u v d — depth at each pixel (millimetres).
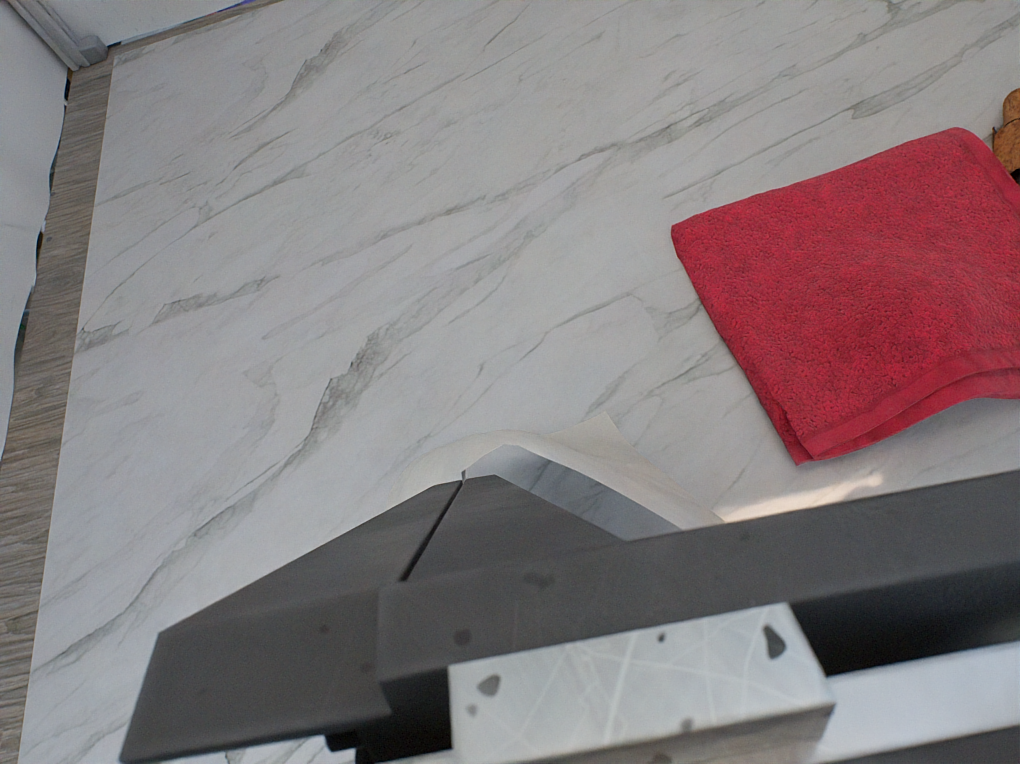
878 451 367
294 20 654
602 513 381
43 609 421
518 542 63
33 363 517
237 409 461
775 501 366
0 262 531
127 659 396
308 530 411
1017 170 418
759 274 414
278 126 587
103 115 645
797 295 400
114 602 414
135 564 423
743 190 462
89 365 505
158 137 612
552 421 412
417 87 575
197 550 419
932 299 359
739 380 401
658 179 481
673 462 386
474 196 507
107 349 508
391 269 490
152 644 397
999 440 358
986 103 456
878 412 357
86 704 388
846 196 427
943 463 358
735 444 384
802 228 423
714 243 430
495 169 515
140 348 503
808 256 412
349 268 499
